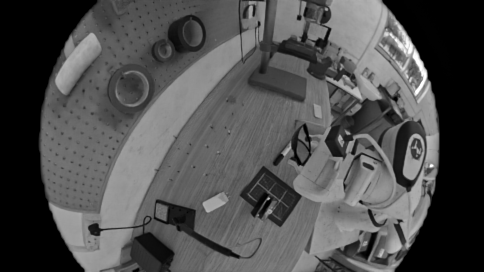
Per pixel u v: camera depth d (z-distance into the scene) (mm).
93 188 122
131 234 262
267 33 325
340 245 283
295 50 325
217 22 304
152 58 193
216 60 464
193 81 400
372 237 459
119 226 207
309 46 290
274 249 255
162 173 366
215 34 341
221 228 292
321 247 303
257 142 405
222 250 148
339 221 320
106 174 166
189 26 209
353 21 330
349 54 698
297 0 489
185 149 403
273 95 501
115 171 204
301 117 446
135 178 285
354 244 545
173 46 196
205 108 481
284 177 350
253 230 287
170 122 379
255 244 267
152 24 129
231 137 417
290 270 211
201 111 475
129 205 264
